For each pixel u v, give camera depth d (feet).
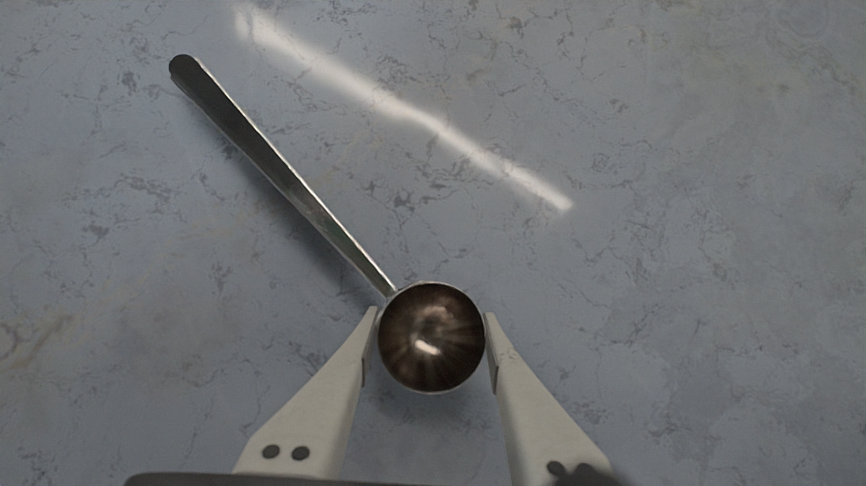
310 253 0.702
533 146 0.758
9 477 0.620
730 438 0.687
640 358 0.702
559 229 0.733
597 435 0.676
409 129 0.751
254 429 0.649
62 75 0.733
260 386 0.661
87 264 0.679
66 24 0.750
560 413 0.431
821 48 0.828
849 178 0.782
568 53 0.795
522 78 0.781
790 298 0.734
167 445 0.639
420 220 0.722
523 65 0.786
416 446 0.658
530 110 0.770
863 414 0.706
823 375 0.714
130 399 0.647
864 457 0.693
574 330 0.704
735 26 0.826
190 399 0.652
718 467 0.678
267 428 0.391
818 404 0.704
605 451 0.672
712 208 0.756
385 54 0.774
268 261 0.696
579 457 0.374
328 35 0.774
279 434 0.384
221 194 0.711
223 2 0.774
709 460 0.679
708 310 0.722
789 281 0.740
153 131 0.724
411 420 0.664
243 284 0.687
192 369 0.660
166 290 0.679
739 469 0.679
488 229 0.726
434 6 0.797
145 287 0.678
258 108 0.742
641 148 0.769
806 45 0.828
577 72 0.789
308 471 0.349
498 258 0.718
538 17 0.806
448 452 0.659
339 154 0.735
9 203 0.689
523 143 0.758
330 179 0.726
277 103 0.746
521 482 0.373
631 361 0.700
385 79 0.765
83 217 0.692
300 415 0.410
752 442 0.687
